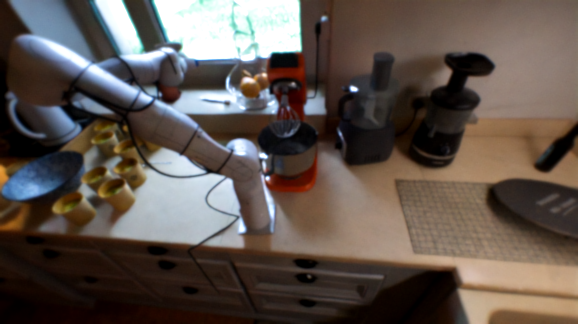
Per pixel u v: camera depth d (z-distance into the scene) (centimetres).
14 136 114.4
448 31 88.5
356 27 91.2
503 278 69.6
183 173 110.0
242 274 99.5
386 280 91.1
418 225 83.0
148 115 51.0
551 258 72.2
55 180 109.9
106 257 106.4
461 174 98.3
